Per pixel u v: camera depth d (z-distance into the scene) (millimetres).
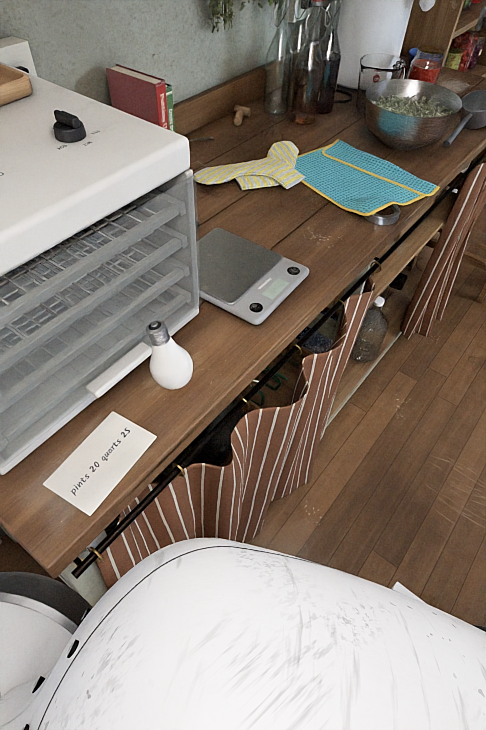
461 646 123
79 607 204
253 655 100
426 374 1889
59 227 466
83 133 536
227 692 94
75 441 620
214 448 1180
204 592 111
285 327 767
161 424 641
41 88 627
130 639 104
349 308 1074
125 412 651
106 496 572
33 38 822
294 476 1422
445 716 103
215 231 896
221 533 977
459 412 1775
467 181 1478
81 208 476
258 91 1336
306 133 1217
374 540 1456
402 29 1305
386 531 1475
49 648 171
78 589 699
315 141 1190
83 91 941
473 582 1388
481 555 1438
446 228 1596
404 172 1083
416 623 124
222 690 95
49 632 179
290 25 1340
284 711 94
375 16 1255
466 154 1168
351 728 95
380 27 1273
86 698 100
